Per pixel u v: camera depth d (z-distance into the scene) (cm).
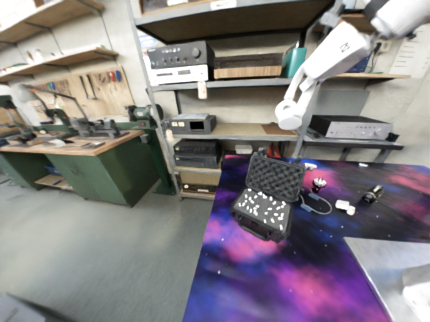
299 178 43.3
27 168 166.0
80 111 147.2
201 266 35.5
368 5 15.9
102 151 109.2
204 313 27.2
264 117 127.5
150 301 77.6
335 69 22.9
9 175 167.8
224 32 93.8
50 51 126.5
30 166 168.9
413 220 42.8
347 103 105.4
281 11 67.9
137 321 69.6
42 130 170.7
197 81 90.1
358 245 36.2
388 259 32.1
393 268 30.2
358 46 16.5
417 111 93.0
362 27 76.2
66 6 89.6
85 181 131.6
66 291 80.4
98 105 150.7
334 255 35.8
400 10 14.0
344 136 88.1
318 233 42.0
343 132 86.9
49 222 130.1
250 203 46.4
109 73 128.0
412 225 41.2
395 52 83.7
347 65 24.9
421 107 90.2
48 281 84.7
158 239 113.6
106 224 128.0
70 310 72.2
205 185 140.1
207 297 29.6
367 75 77.9
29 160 167.6
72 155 112.3
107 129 130.3
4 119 169.8
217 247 39.9
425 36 74.7
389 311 23.7
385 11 15.0
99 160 108.7
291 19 76.2
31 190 180.0
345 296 27.9
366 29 78.4
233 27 86.4
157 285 84.8
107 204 152.5
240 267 34.9
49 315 54.6
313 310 26.5
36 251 103.1
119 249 106.2
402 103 98.8
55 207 149.3
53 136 157.4
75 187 143.1
